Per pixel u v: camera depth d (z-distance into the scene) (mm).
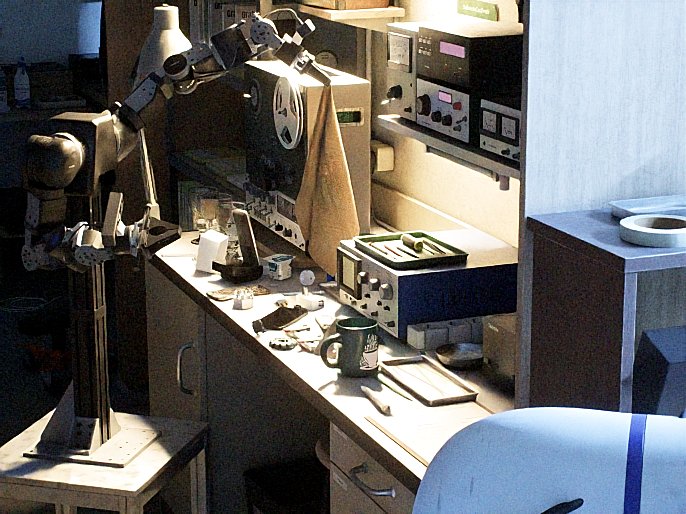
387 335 3503
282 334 3513
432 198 4265
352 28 4670
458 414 3010
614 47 2273
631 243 2119
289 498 4105
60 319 5648
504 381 3119
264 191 4252
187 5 5401
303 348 3416
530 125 2252
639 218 2175
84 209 3624
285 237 4131
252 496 3992
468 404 3063
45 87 6987
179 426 3907
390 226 4492
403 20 4331
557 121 2267
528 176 2269
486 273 3478
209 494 3966
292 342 3416
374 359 3230
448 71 3373
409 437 2895
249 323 3594
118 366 5614
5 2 7204
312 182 3870
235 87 4706
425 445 2856
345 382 3200
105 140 3593
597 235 2163
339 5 4232
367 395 3112
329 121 3827
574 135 2282
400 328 3431
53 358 5673
